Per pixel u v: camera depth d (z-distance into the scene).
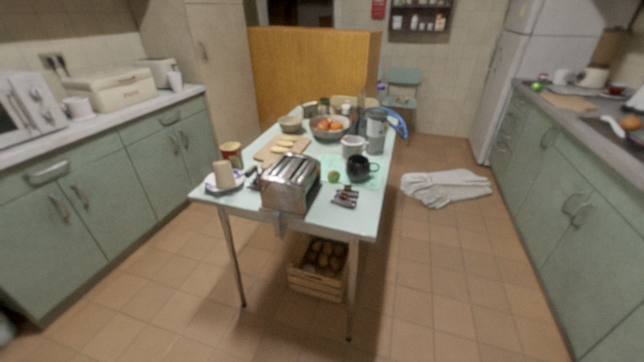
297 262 1.526
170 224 1.945
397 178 2.473
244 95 2.474
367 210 0.903
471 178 2.286
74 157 1.267
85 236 1.368
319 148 1.300
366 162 1.067
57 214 1.237
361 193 0.986
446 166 2.661
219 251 1.731
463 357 1.208
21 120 1.091
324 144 1.338
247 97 2.526
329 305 1.418
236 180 1.039
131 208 1.590
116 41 1.778
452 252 1.727
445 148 3.002
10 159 1.032
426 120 3.278
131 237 1.620
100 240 1.444
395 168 2.627
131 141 1.525
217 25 1.998
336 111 1.535
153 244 1.781
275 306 1.413
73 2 1.526
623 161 0.995
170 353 1.221
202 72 1.927
